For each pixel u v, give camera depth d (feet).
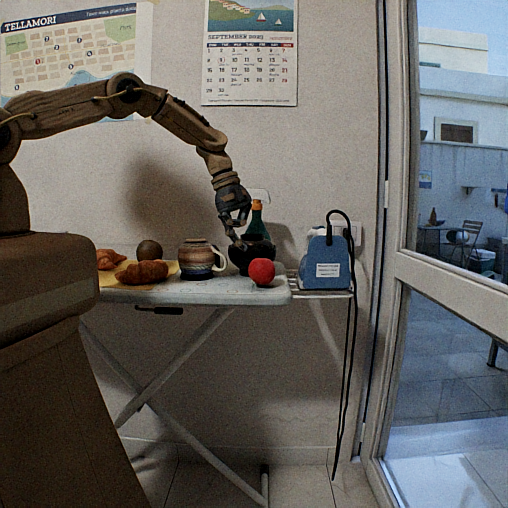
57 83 3.147
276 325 3.549
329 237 2.194
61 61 3.104
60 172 3.317
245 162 3.270
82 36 3.055
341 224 3.223
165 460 3.858
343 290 2.462
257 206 2.893
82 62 3.106
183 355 2.691
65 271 1.452
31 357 1.226
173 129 1.993
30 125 1.347
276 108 3.173
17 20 3.023
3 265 1.132
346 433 3.778
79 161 3.294
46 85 3.151
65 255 1.450
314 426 3.765
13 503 1.067
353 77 3.098
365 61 3.065
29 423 1.181
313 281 2.257
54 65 3.111
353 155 3.234
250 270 2.251
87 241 1.608
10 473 1.071
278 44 3.042
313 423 3.757
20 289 1.208
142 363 3.668
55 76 3.133
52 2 2.992
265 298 2.125
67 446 1.365
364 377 3.745
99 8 3.001
